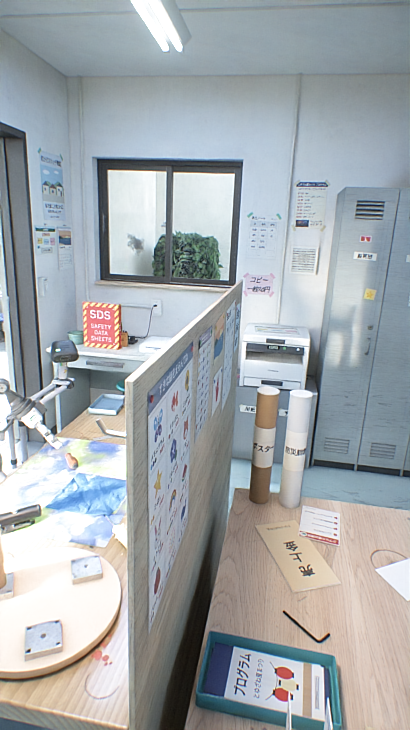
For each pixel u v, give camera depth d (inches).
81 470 48.43
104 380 141.56
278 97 112.26
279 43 93.25
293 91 111.32
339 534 46.02
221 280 132.84
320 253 120.90
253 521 47.65
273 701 28.67
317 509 50.10
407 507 103.30
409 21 81.55
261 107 113.54
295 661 31.46
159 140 119.98
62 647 27.02
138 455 19.42
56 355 56.89
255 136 115.65
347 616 36.12
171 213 129.26
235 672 30.46
